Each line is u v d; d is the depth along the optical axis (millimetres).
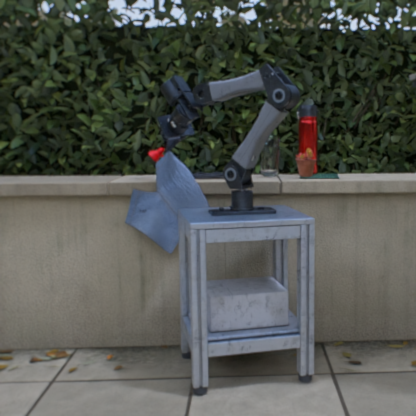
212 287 1828
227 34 2364
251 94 2460
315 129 2167
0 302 2019
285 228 1696
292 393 1707
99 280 2032
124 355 1993
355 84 2455
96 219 2005
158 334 2069
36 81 2272
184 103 1829
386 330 2121
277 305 1780
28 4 2263
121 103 2347
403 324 2123
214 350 1683
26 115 2488
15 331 2034
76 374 1842
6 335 2034
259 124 1729
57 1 2242
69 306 2036
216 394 1701
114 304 2045
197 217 1731
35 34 2308
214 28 2336
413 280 2105
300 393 1707
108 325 2053
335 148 2518
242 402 1651
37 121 2342
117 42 2476
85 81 2373
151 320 2061
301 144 2172
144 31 2485
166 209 1975
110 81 2385
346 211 2058
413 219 2078
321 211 2053
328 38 2518
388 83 2472
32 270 2012
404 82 2575
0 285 2012
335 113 2537
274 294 1774
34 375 1832
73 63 2310
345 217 2061
